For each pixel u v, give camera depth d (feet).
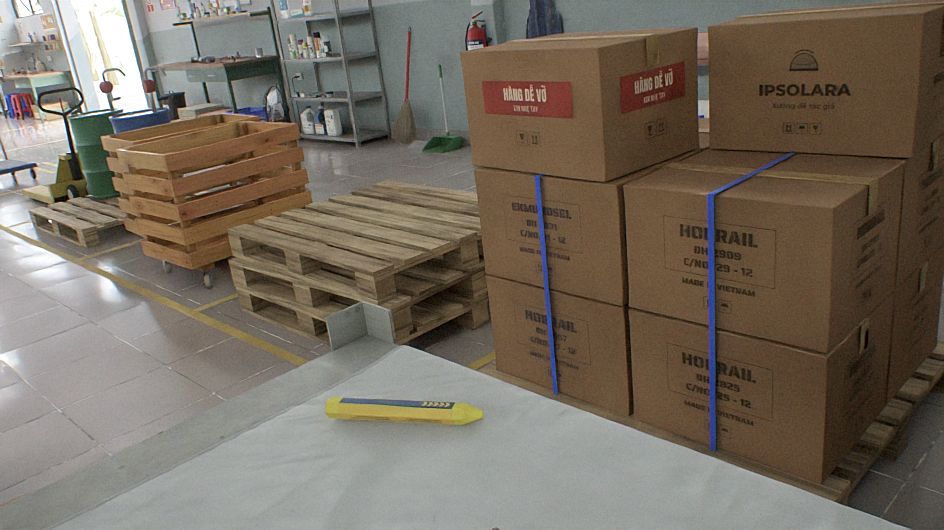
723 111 6.975
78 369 10.696
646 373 6.823
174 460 1.717
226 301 12.591
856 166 6.099
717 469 1.447
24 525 1.550
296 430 1.774
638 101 6.505
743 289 5.889
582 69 6.266
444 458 1.598
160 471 1.676
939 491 6.350
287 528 1.441
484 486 1.493
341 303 10.774
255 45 29.656
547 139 6.793
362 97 24.417
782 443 6.065
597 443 1.578
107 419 9.210
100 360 10.904
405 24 23.330
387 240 10.392
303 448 1.697
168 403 9.420
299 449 1.695
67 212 18.503
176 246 14.218
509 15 20.384
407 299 9.444
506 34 20.661
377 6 23.970
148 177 12.946
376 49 24.483
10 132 41.005
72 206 18.983
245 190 13.396
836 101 6.300
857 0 14.408
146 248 13.971
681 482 1.432
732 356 6.133
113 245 16.734
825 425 5.773
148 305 12.842
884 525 1.256
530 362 7.886
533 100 6.753
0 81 48.801
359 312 2.218
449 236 10.152
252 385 9.617
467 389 1.856
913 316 6.974
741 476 1.420
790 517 1.306
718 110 7.004
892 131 6.103
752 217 5.653
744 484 1.398
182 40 33.714
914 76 5.880
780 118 6.649
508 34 20.612
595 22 18.583
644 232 6.382
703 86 17.133
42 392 10.128
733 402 6.259
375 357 2.096
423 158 21.783
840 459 6.159
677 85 6.818
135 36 36.024
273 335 11.043
